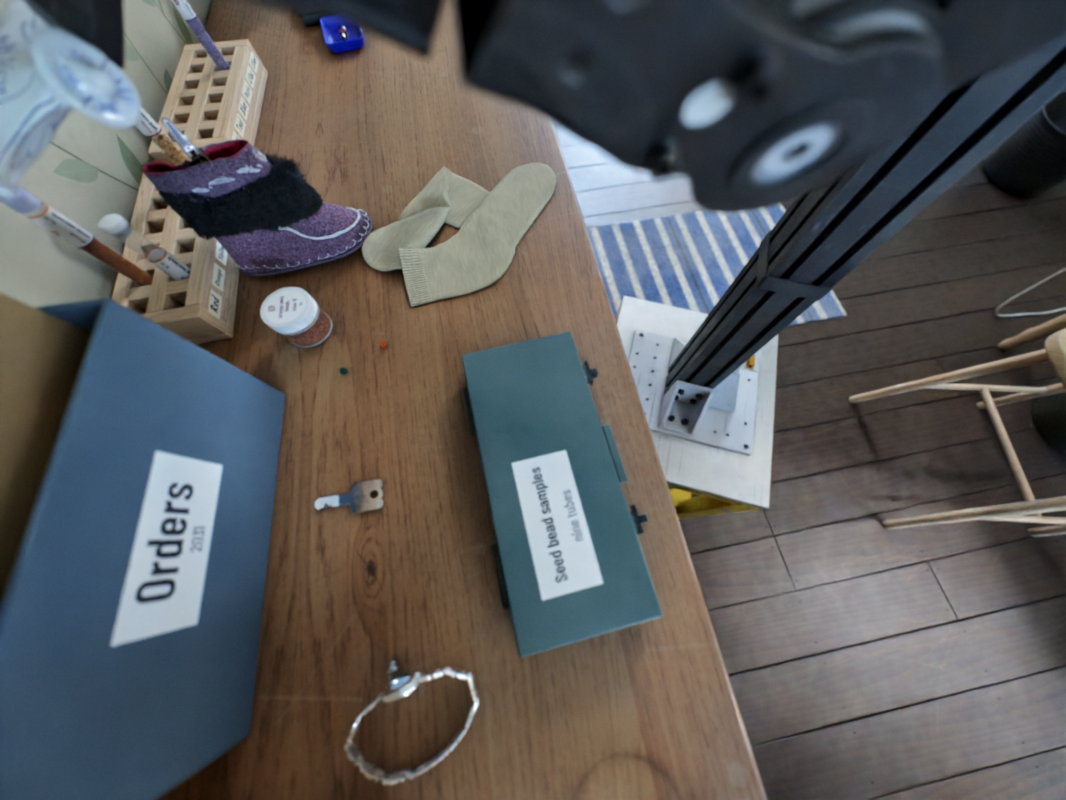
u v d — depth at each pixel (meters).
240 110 0.380
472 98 0.425
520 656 0.205
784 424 1.117
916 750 0.832
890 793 0.808
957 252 1.359
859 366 1.188
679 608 0.234
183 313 0.278
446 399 0.287
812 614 0.931
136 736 0.156
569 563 0.222
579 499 0.236
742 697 0.869
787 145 0.100
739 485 0.585
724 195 0.120
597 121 0.085
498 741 0.210
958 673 0.885
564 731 0.211
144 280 0.288
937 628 0.919
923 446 1.090
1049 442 1.092
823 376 1.175
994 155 1.477
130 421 0.172
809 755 0.830
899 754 0.830
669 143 0.093
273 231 0.300
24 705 0.125
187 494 0.195
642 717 0.214
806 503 1.031
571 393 0.263
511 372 0.269
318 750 0.209
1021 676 0.886
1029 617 0.927
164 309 0.281
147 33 0.394
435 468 0.267
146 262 0.296
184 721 0.176
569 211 0.359
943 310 1.266
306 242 0.312
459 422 0.280
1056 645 0.905
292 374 0.295
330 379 0.294
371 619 0.232
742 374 0.645
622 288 1.298
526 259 0.338
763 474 0.591
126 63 0.362
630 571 0.220
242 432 0.239
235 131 0.368
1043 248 1.365
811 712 0.858
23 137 0.144
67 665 0.138
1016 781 0.812
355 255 0.340
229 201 0.271
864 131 0.096
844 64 0.077
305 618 0.233
